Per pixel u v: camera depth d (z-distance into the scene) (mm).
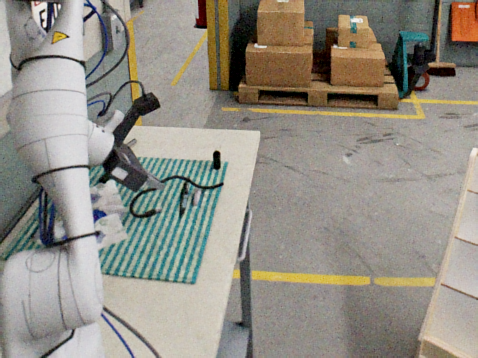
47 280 470
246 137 1333
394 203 2488
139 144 1298
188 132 1358
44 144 532
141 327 757
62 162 532
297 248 2190
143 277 860
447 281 1473
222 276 872
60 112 555
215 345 731
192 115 3369
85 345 519
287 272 2052
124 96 1637
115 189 1105
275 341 1716
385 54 4243
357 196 2545
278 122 3278
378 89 3458
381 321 1795
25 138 535
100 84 1446
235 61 4061
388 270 2053
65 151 540
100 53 1441
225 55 3653
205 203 1065
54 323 463
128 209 1041
